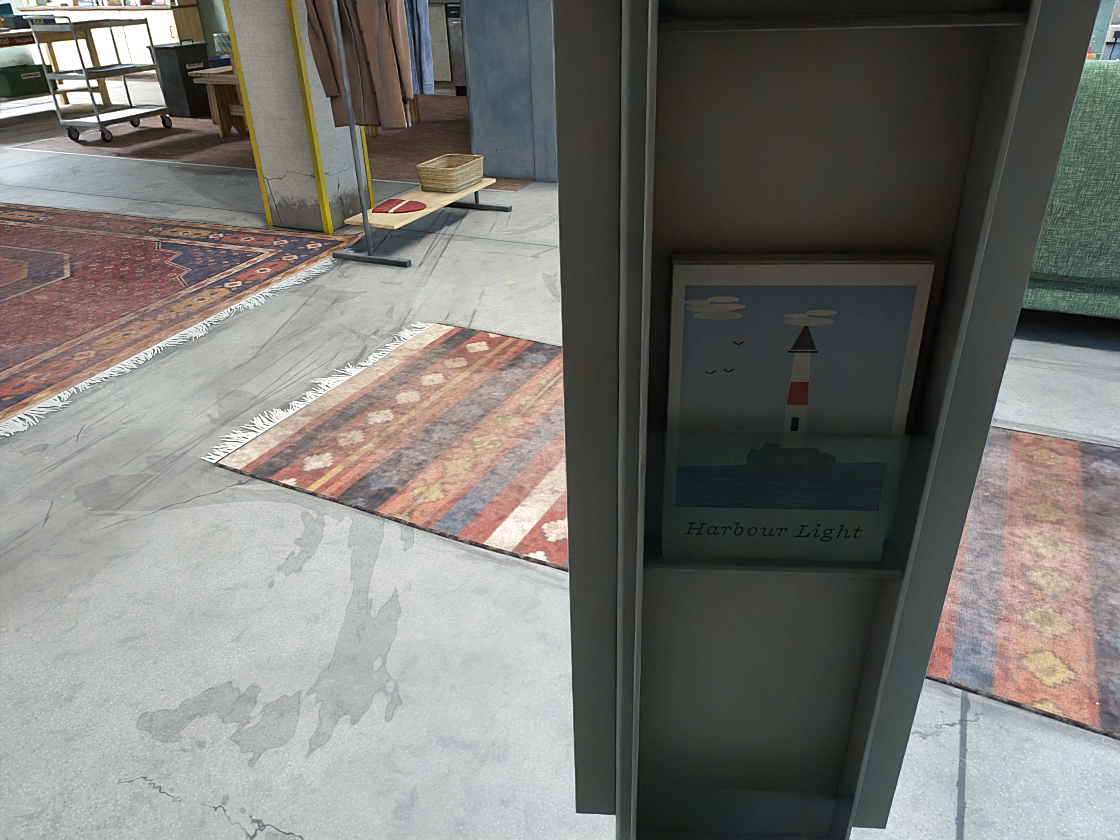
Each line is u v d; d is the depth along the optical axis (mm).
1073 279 2664
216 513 2084
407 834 1300
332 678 1590
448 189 4188
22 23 7955
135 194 5122
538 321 3143
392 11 3298
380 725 1489
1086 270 2627
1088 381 2594
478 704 1525
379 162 5768
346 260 3859
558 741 1448
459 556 1908
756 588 437
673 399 369
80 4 10472
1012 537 1911
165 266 3838
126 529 2034
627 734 499
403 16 3344
